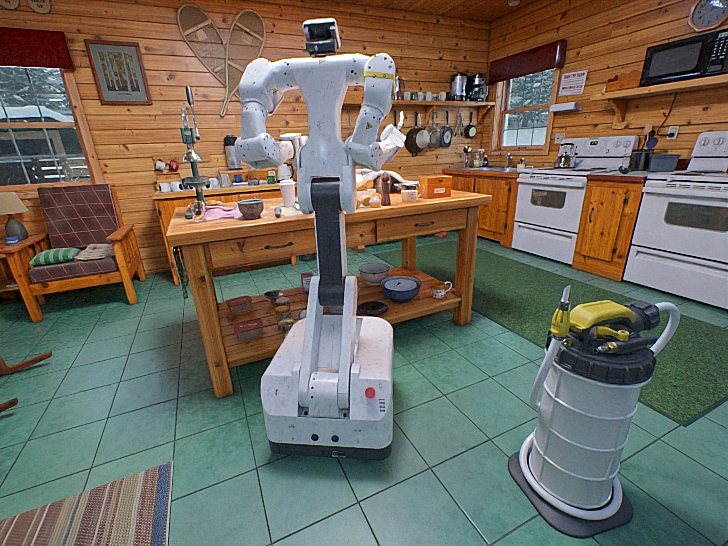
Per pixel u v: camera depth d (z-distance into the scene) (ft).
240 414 5.482
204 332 5.417
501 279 10.387
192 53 10.920
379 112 4.023
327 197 4.342
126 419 5.483
